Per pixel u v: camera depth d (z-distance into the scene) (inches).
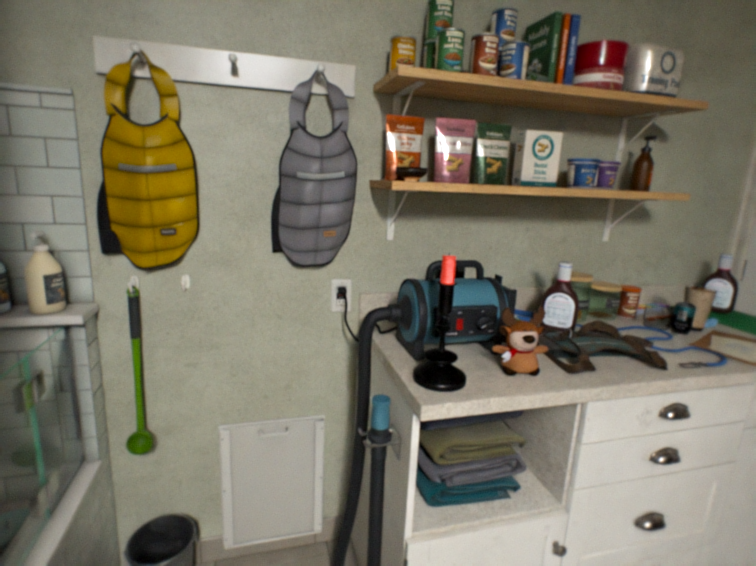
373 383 51.10
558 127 59.73
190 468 56.73
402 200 51.28
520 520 43.60
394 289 58.68
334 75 49.92
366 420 48.38
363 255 56.46
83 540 45.02
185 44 46.04
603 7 57.54
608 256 66.88
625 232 66.71
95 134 45.72
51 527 40.23
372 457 42.01
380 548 44.06
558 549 44.04
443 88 48.13
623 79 55.12
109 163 44.48
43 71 43.37
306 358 57.57
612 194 52.74
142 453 50.86
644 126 63.35
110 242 47.03
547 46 50.36
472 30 53.67
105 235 46.69
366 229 55.78
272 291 54.37
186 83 46.86
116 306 50.00
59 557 39.65
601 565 47.93
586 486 44.53
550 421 46.91
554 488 46.43
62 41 43.23
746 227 72.28
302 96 47.93
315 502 61.66
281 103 49.80
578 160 53.76
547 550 45.12
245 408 56.88
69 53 43.60
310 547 63.23
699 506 50.66
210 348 53.92
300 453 59.61
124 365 51.68
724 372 45.38
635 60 53.58
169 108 45.02
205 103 47.77
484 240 60.62
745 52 65.12
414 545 40.29
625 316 62.85
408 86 47.64
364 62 51.18
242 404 56.65
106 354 50.88
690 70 63.28
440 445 43.64
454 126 50.51
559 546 44.23
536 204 61.52
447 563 42.29
